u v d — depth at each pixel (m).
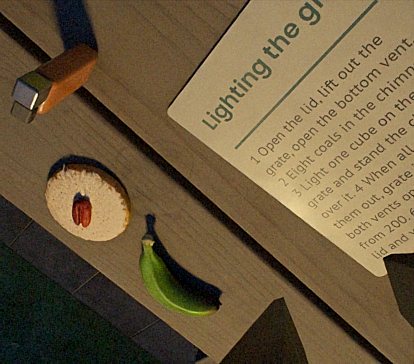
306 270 0.351
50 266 1.604
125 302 1.619
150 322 1.650
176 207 0.347
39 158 0.352
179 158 0.321
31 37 0.295
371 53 0.249
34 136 0.341
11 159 0.359
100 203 0.346
